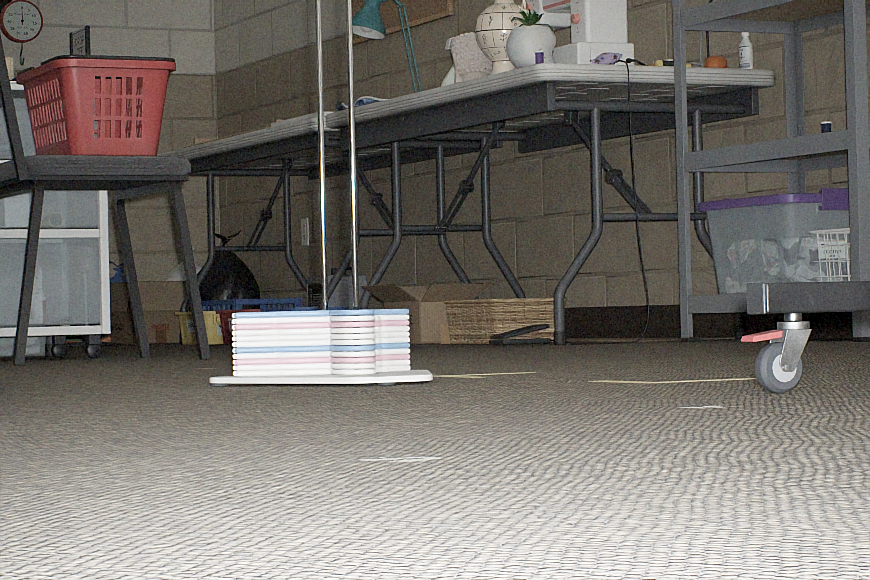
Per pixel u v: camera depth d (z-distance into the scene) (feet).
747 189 20.947
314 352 9.510
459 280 26.501
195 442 5.103
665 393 7.423
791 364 7.170
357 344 9.274
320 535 2.833
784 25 20.059
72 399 8.281
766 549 2.540
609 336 23.279
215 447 4.879
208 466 4.242
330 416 6.294
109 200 33.194
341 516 3.098
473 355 15.406
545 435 5.037
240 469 4.134
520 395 7.566
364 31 25.511
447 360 13.881
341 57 29.576
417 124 21.838
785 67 20.066
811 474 3.664
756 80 20.157
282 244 31.613
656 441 4.699
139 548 2.725
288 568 2.465
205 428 5.764
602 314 23.414
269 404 7.309
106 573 2.460
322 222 9.644
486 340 21.444
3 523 3.119
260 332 9.500
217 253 31.822
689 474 3.731
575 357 13.838
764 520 2.888
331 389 8.711
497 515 3.055
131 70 16.431
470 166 26.191
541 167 24.606
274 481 3.804
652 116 21.908
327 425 5.765
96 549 2.726
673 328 22.143
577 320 23.900
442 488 3.558
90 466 4.329
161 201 33.539
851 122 17.252
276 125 25.091
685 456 4.193
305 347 9.507
